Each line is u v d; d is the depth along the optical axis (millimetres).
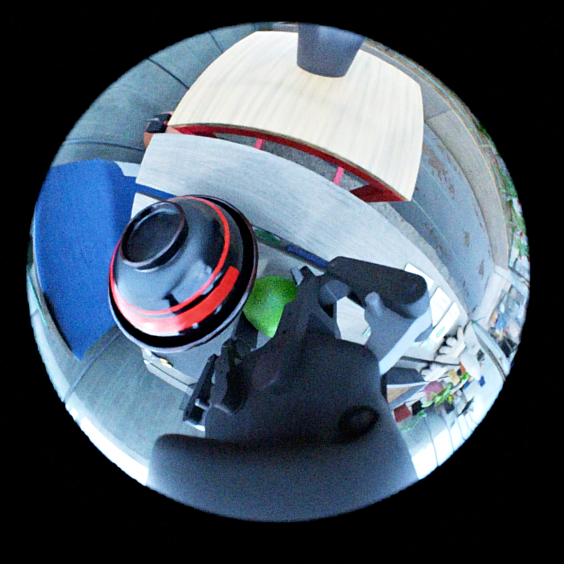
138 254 63
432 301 162
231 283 86
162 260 64
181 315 68
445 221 697
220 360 74
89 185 108
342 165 192
